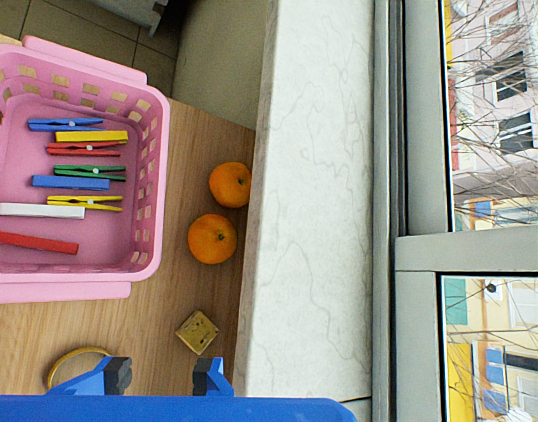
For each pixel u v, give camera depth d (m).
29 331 0.326
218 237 0.406
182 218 0.433
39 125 0.342
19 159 0.338
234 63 0.756
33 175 0.334
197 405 0.140
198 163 0.457
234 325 0.453
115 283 0.307
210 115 0.479
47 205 0.334
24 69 0.355
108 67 0.331
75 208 0.346
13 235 0.317
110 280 0.303
